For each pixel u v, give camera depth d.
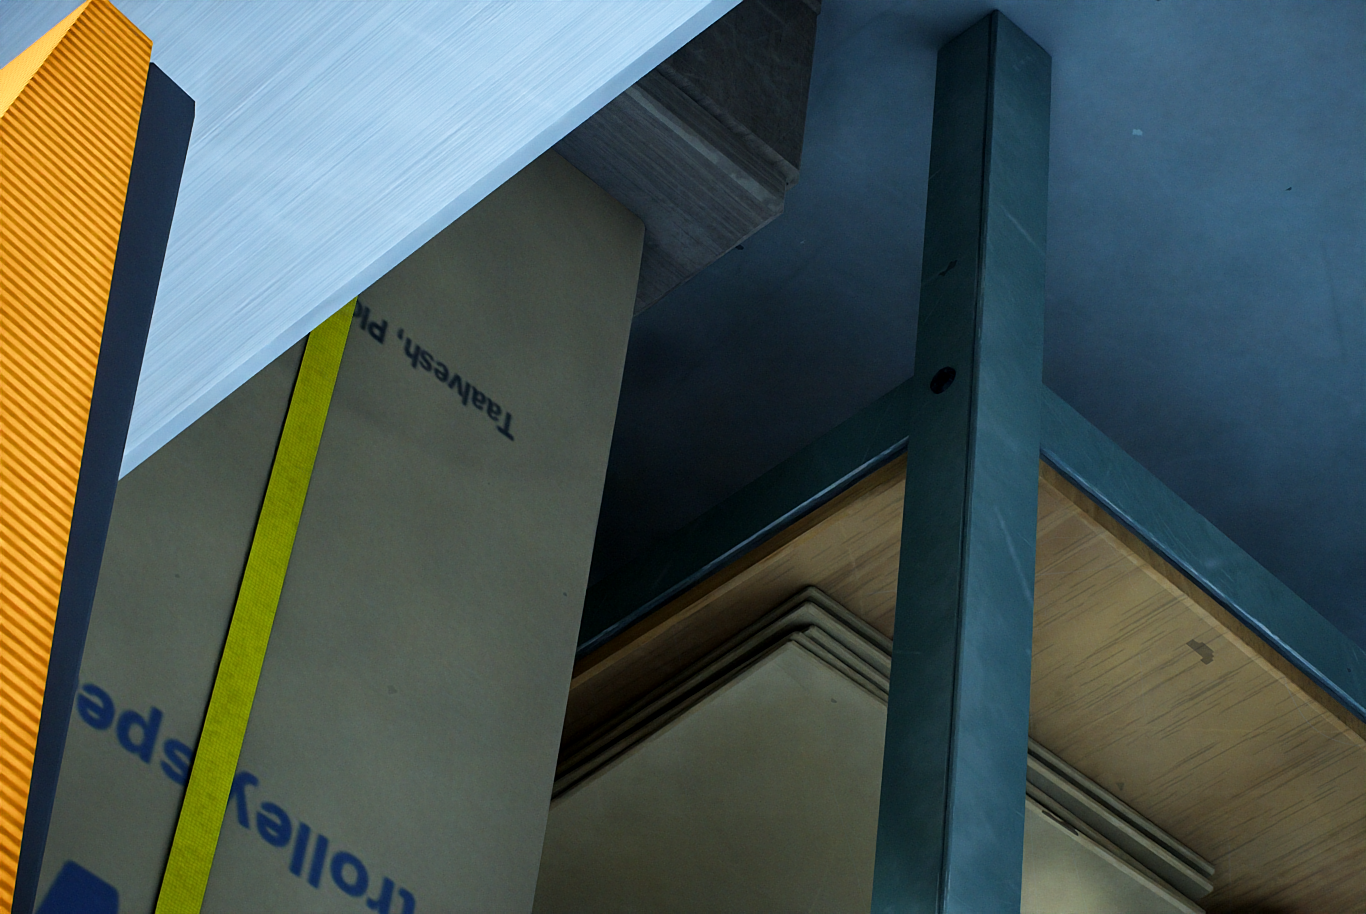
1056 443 1.081
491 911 0.891
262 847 0.842
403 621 0.925
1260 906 1.203
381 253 0.298
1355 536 1.364
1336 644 1.152
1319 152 1.230
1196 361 1.307
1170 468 1.348
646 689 1.155
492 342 1.018
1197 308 1.289
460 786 0.907
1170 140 1.234
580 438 1.026
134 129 0.074
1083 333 1.304
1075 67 1.216
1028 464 1.053
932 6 1.204
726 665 1.121
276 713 0.871
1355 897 1.194
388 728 0.899
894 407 1.095
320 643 0.896
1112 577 1.094
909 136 1.246
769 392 1.343
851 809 1.142
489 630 0.949
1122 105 1.225
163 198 0.074
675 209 1.107
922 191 1.264
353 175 0.292
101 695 0.829
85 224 0.069
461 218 1.039
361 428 0.953
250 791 0.849
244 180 0.293
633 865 1.175
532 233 1.062
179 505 0.883
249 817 0.844
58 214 0.068
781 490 1.119
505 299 1.034
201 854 0.824
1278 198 1.247
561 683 0.960
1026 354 1.087
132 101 0.074
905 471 1.073
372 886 0.864
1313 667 1.132
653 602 1.142
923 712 0.968
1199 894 1.179
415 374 0.983
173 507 0.881
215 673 0.862
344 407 0.953
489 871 0.898
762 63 1.139
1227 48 1.202
